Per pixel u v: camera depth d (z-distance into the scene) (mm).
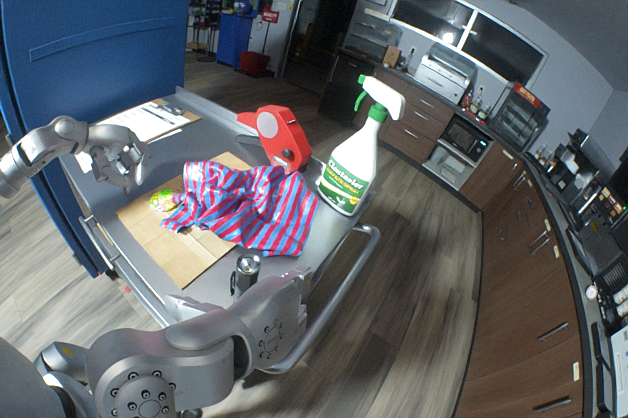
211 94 2744
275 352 211
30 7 198
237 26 3031
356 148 429
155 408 104
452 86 1902
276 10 2845
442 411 1044
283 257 423
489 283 1487
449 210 2310
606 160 822
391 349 1249
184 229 406
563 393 427
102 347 111
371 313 1370
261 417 919
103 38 444
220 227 371
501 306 1192
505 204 1856
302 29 6865
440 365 1229
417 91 2115
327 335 1234
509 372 798
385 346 1254
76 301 992
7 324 749
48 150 240
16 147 204
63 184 626
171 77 743
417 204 2197
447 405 1069
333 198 515
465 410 899
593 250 747
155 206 413
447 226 2114
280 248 400
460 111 1934
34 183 521
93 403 297
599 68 766
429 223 2059
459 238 2052
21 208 1176
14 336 737
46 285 972
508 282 1254
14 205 1167
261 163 574
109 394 93
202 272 368
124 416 93
